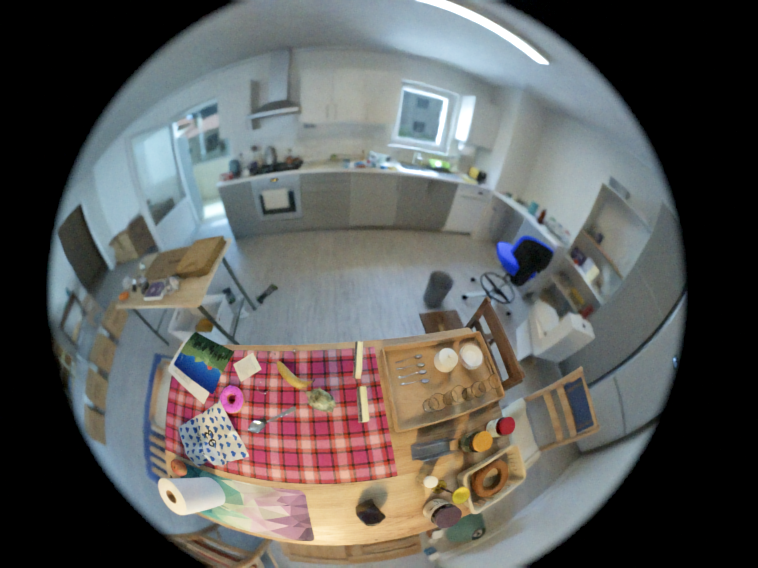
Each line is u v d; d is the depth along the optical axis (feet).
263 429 1.615
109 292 4.501
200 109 5.980
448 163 8.069
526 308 6.431
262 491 1.096
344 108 5.089
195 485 0.655
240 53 1.986
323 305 5.844
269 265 6.815
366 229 8.748
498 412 1.871
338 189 6.909
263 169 6.150
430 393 2.071
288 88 4.356
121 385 2.327
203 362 1.936
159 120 2.774
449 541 1.426
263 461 1.359
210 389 1.760
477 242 9.260
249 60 2.741
